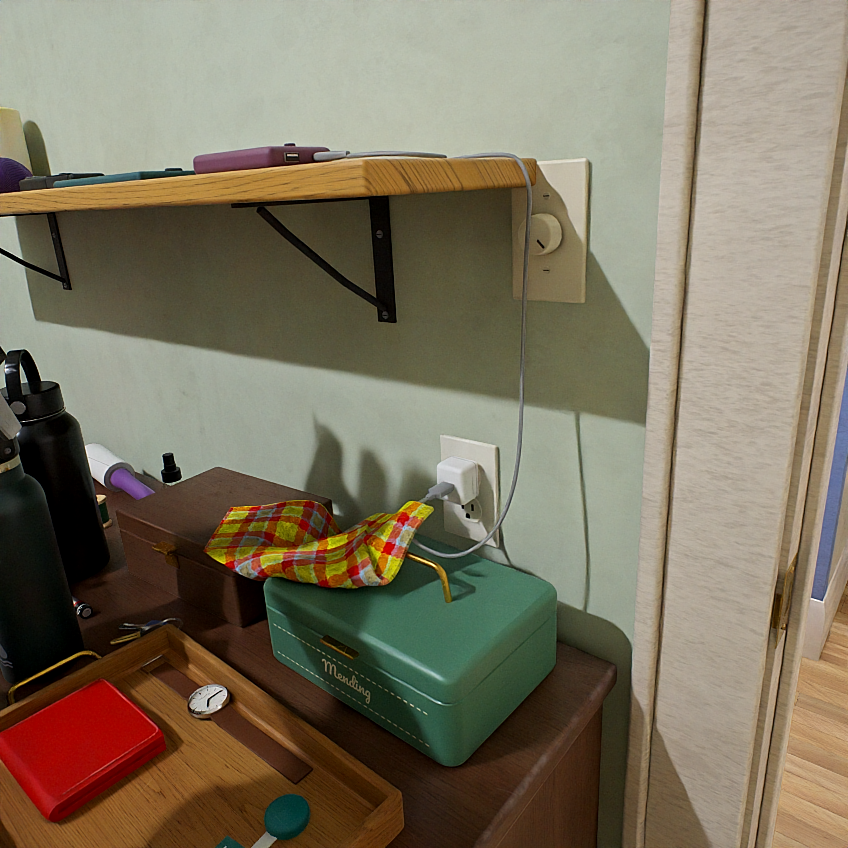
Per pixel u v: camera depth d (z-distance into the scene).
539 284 0.583
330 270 0.632
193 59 0.786
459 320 0.654
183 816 0.482
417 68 0.603
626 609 0.630
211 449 1.012
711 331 0.493
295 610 0.594
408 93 0.616
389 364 0.730
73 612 0.658
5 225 1.238
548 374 0.609
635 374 0.558
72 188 0.630
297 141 0.720
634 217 0.521
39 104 1.036
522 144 0.561
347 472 0.827
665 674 0.603
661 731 0.624
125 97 0.891
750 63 0.431
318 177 0.430
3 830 0.479
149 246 0.958
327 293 0.759
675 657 0.592
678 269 0.487
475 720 0.518
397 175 0.427
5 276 1.304
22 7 0.986
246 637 0.685
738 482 0.513
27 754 0.522
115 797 0.501
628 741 0.640
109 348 1.122
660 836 0.661
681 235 0.479
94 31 0.892
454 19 0.567
